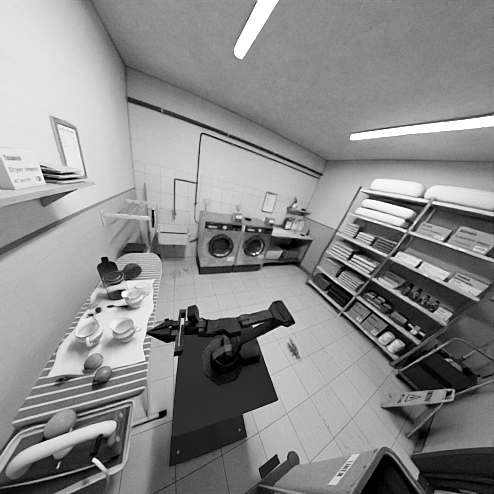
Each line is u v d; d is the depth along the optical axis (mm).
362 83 922
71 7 622
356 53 736
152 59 1182
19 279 480
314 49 789
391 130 1277
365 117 1270
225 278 2534
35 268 546
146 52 1106
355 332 2052
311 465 597
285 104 1444
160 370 1166
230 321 497
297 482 526
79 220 830
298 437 968
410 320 1779
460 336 1372
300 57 869
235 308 1979
